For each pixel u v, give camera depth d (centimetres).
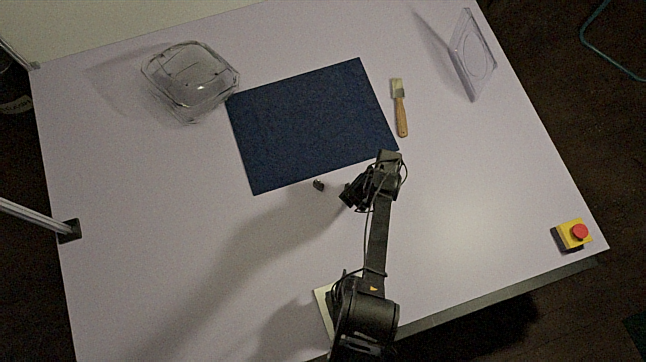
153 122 139.4
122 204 131.3
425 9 153.1
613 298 193.6
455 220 130.6
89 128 138.6
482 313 191.3
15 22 127.9
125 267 125.7
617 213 205.2
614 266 197.8
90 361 118.2
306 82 143.6
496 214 131.2
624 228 203.1
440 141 138.2
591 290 194.6
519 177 134.8
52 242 199.2
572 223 125.0
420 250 127.8
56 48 142.0
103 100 141.6
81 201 131.5
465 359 185.6
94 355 118.6
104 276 124.9
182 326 121.0
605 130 217.9
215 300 123.2
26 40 135.1
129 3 135.2
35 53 141.0
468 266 126.5
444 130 139.3
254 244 128.0
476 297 123.9
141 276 125.0
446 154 136.9
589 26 236.2
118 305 122.6
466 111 141.4
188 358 118.6
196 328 120.9
